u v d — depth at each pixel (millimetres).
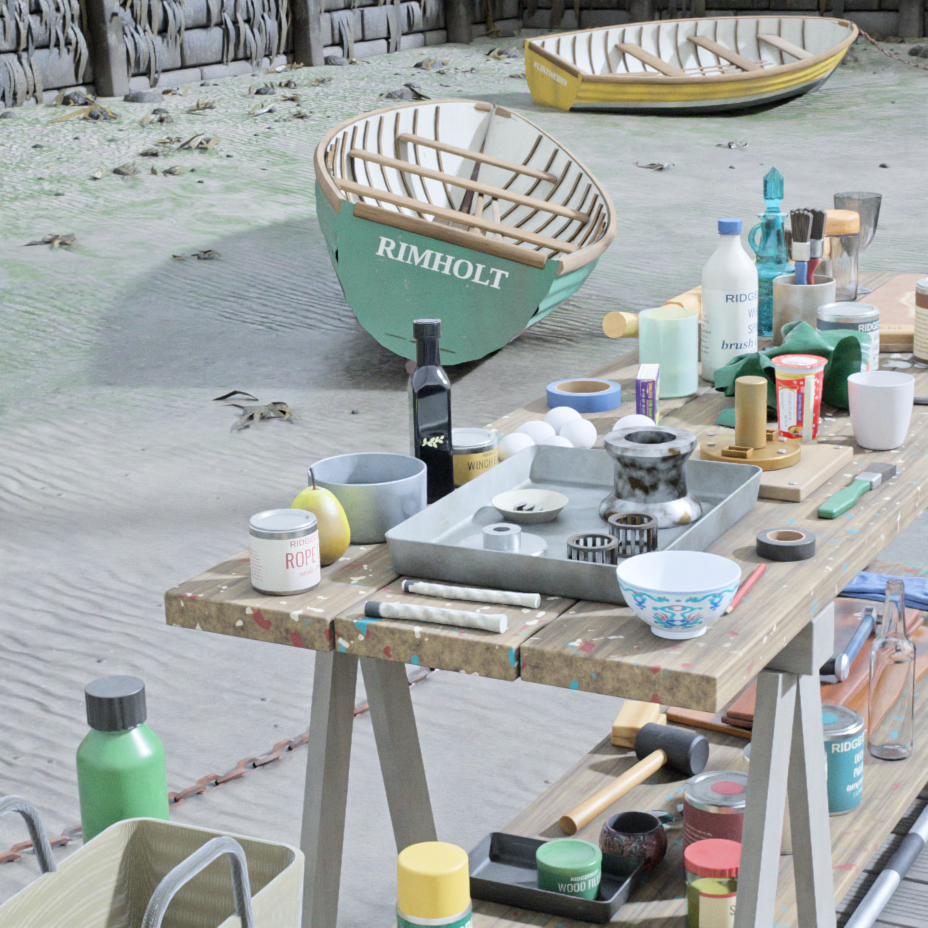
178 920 1889
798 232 3144
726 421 2743
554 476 2510
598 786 2911
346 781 2445
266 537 2121
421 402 2404
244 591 2154
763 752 2146
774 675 2139
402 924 1749
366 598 2123
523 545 2239
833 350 2763
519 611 2072
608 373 3059
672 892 2600
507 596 2086
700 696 1902
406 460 2385
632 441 2364
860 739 2791
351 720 2441
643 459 2294
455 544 2275
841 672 3132
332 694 2395
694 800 2580
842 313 2950
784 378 2611
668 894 2595
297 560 2128
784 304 3164
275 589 2133
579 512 2378
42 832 1771
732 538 2282
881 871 3162
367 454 2401
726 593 1954
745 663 1956
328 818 2416
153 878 1891
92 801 1930
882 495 2423
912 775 2916
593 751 3029
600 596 2084
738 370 2794
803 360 2627
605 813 2826
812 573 2160
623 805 2849
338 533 2209
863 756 2984
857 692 3155
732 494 2290
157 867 1887
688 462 2433
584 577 2083
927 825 3299
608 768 2969
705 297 2955
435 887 1727
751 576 2135
